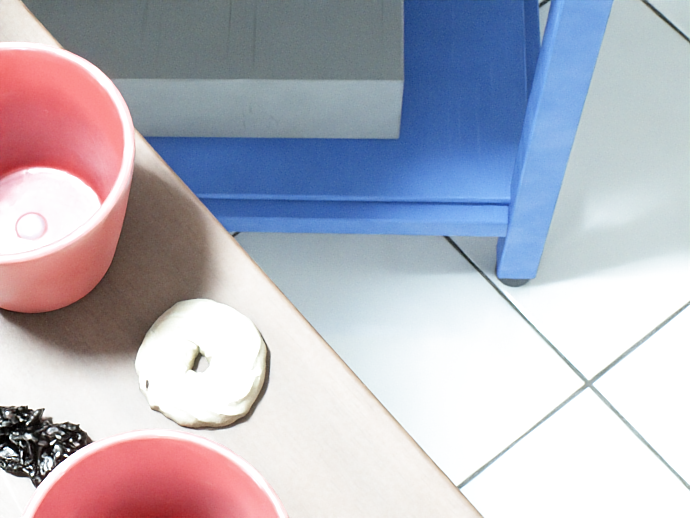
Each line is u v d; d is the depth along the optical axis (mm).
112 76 1437
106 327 825
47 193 850
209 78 1424
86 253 764
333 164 1488
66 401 812
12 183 855
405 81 1512
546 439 1515
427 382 1550
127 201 786
